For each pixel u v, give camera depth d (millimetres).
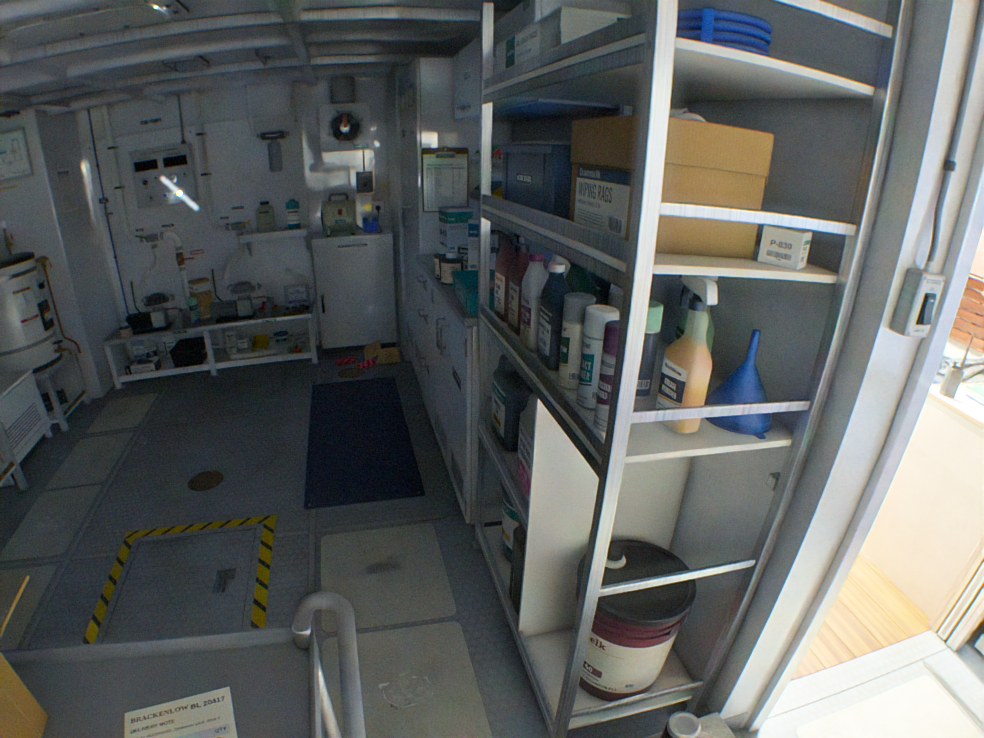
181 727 593
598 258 841
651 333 1072
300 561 2115
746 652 1264
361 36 1968
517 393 1625
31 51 1371
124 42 1459
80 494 2488
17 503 2419
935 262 740
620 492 1441
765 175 795
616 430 875
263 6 1452
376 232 3659
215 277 3791
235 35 1783
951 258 729
